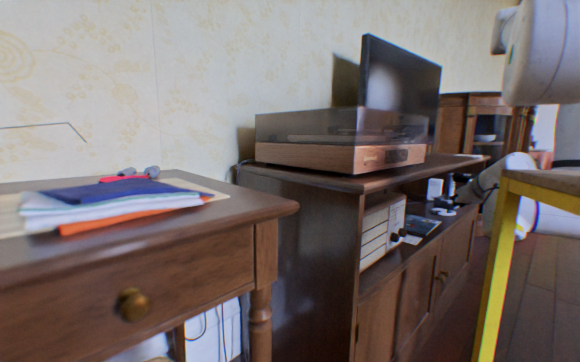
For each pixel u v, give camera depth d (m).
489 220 0.755
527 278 1.499
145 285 0.262
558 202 0.403
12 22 0.484
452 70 2.252
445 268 1.106
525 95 0.370
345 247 0.553
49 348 0.216
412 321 0.887
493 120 1.992
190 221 0.277
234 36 0.797
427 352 0.977
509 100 0.394
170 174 0.597
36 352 0.210
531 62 0.339
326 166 0.589
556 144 0.723
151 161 0.683
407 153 0.713
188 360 0.815
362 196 0.520
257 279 0.363
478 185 0.873
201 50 0.734
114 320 0.247
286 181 0.668
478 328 0.612
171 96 0.695
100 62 0.582
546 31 0.323
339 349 0.598
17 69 0.497
